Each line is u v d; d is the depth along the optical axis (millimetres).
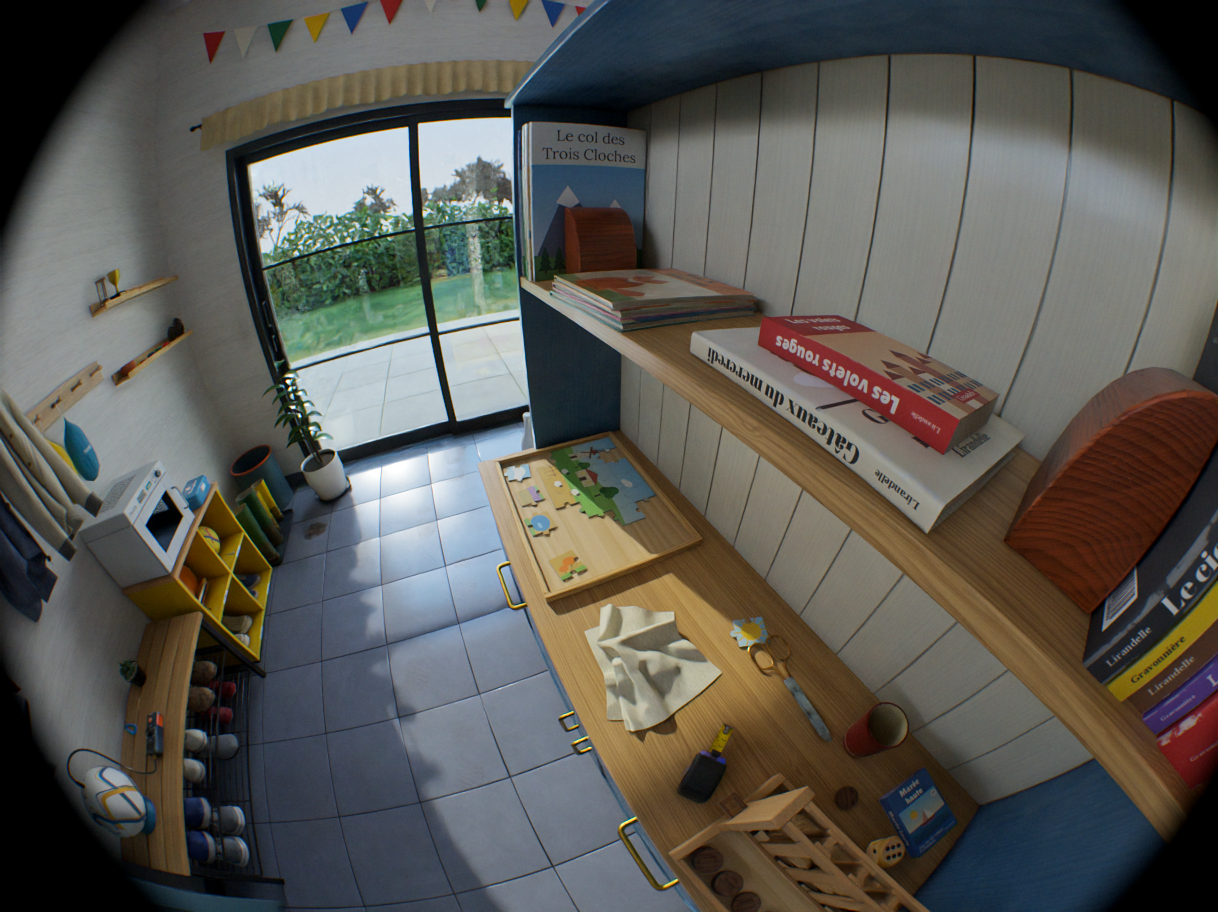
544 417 909
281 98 833
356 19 792
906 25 136
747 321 457
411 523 1821
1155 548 65
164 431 969
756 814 228
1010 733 234
